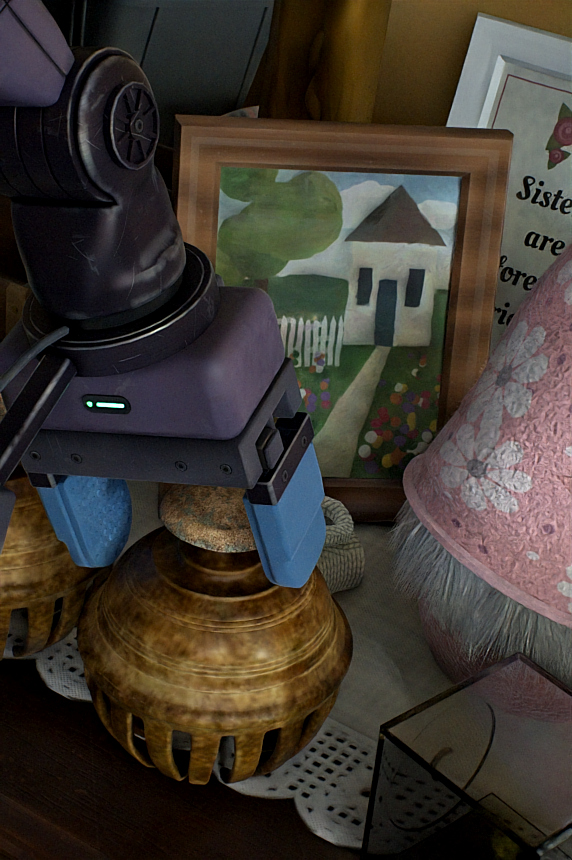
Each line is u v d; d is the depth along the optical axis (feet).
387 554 2.807
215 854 2.209
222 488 2.188
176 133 2.601
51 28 1.747
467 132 2.657
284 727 2.186
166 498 2.188
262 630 2.149
